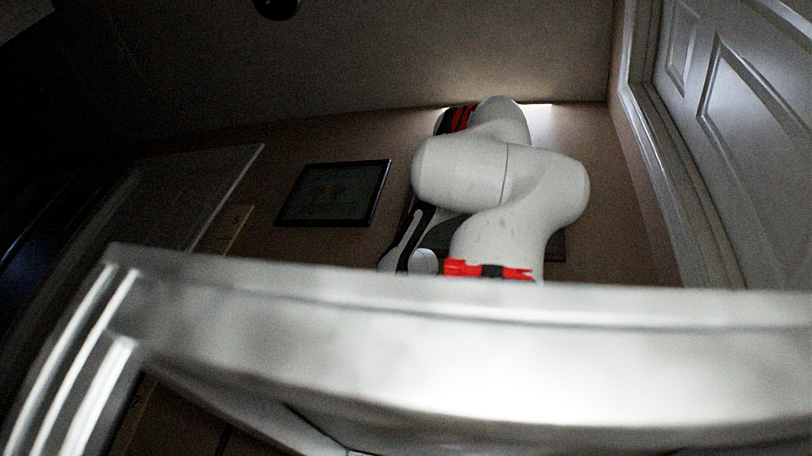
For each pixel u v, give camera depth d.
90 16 1.950
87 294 0.175
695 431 0.104
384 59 1.973
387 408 0.128
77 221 2.179
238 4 1.841
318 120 2.282
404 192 1.660
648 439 0.115
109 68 2.281
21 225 3.011
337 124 2.195
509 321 0.141
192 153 2.346
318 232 1.594
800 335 0.107
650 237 1.219
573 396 0.115
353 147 1.987
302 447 0.373
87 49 2.170
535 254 0.403
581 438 0.122
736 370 0.107
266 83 2.214
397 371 0.131
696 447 0.233
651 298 0.132
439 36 1.820
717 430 0.102
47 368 0.144
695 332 0.125
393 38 1.873
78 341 0.153
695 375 0.110
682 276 0.889
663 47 1.177
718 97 0.831
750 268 0.699
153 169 2.425
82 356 0.148
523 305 0.140
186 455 1.006
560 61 1.778
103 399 0.157
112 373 0.166
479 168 0.490
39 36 2.112
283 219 1.660
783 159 0.573
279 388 0.141
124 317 0.163
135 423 1.086
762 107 0.632
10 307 1.708
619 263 1.203
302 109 2.318
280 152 2.115
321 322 0.150
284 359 0.140
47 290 1.769
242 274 0.170
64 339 0.156
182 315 0.160
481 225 0.418
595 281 1.179
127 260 0.189
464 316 0.144
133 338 0.155
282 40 1.978
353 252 1.478
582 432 0.115
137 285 0.177
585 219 1.362
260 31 1.952
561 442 0.129
